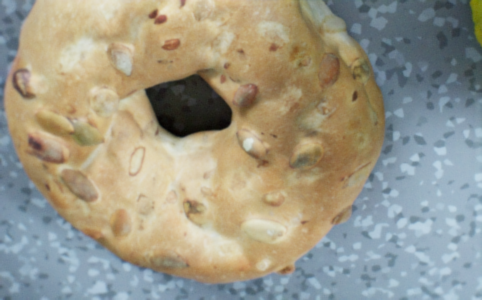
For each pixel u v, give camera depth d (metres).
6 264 0.228
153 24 0.169
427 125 0.207
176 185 0.195
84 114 0.178
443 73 0.201
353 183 0.185
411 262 0.225
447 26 0.196
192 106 0.206
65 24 0.169
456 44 0.198
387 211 0.218
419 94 0.203
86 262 0.228
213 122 0.208
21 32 0.182
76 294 0.232
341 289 0.230
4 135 0.211
